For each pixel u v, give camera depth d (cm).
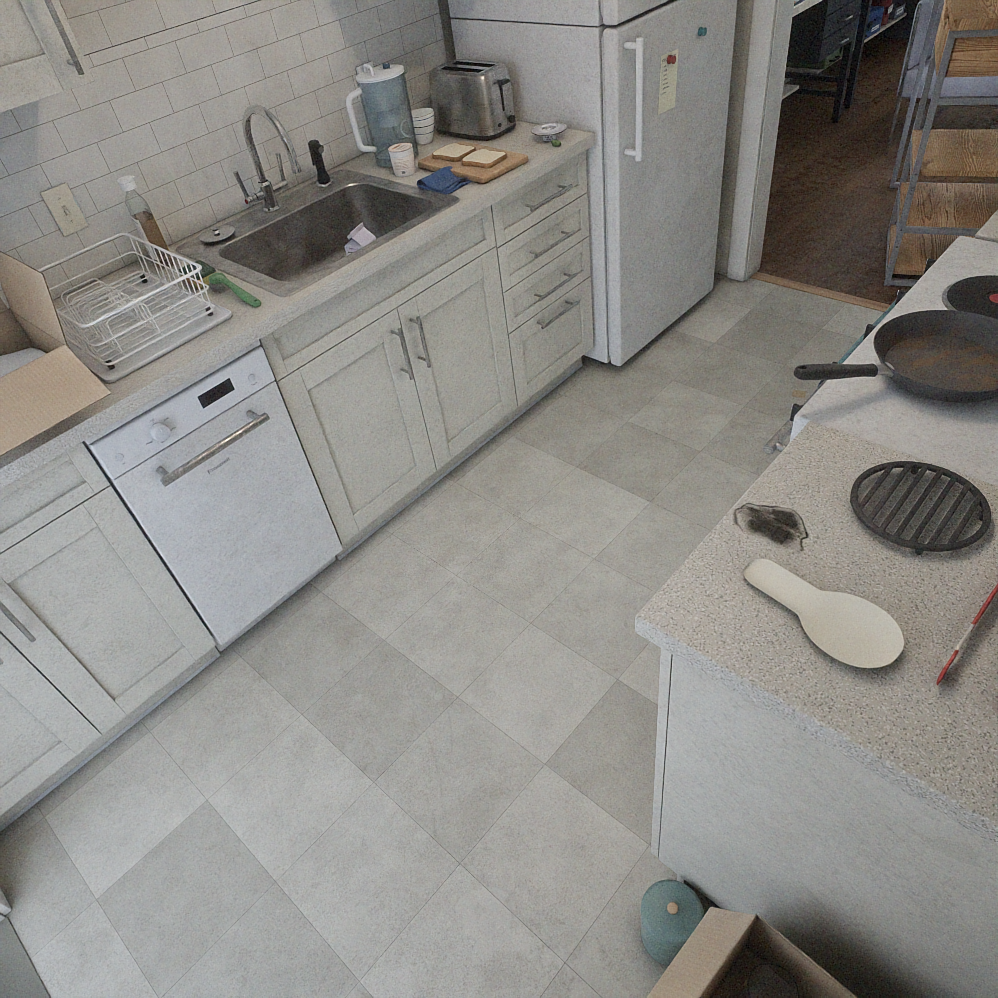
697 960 113.1
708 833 129.1
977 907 88.8
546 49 231.3
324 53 224.3
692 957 114.9
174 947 164.1
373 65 238.0
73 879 177.9
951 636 92.4
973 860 84.1
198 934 165.4
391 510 251.8
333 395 205.0
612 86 223.4
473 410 253.6
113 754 201.1
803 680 90.7
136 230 205.1
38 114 178.0
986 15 247.0
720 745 108.0
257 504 198.2
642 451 261.4
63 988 161.0
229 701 208.5
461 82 233.6
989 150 289.8
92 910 172.1
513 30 235.3
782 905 125.8
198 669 216.4
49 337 157.1
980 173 279.0
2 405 141.9
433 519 250.3
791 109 478.5
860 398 128.0
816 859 108.5
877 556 102.7
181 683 213.7
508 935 157.3
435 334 225.0
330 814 181.3
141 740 203.1
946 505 107.6
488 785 181.4
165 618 192.5
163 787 192.1
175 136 202.7
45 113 178.9
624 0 209.9
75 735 186.6
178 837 182.0
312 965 158.0
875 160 407.6
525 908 160.6
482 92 232.1
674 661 102.9
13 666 166.9
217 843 179.7
